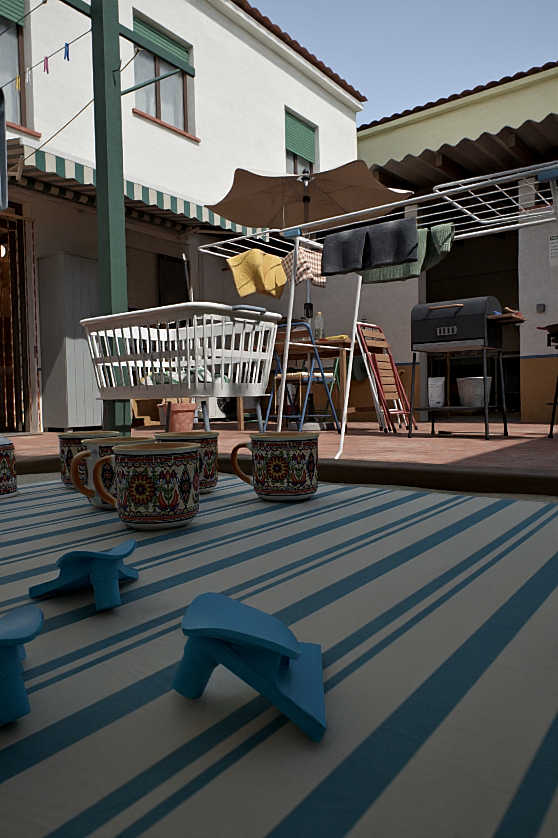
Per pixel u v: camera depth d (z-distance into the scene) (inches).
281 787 7.91
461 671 11.09
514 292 367.86
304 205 207.18
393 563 18.32
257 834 7.07
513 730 9.12
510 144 205.14
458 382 155.56
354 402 275.09
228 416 308.73
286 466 28.84
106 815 7.45
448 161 224.94
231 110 327.49
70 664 11.77
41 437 199.90
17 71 236.27
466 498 29.30
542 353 225.29
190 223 287.77
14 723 9.64
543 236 223.59
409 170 243.63
